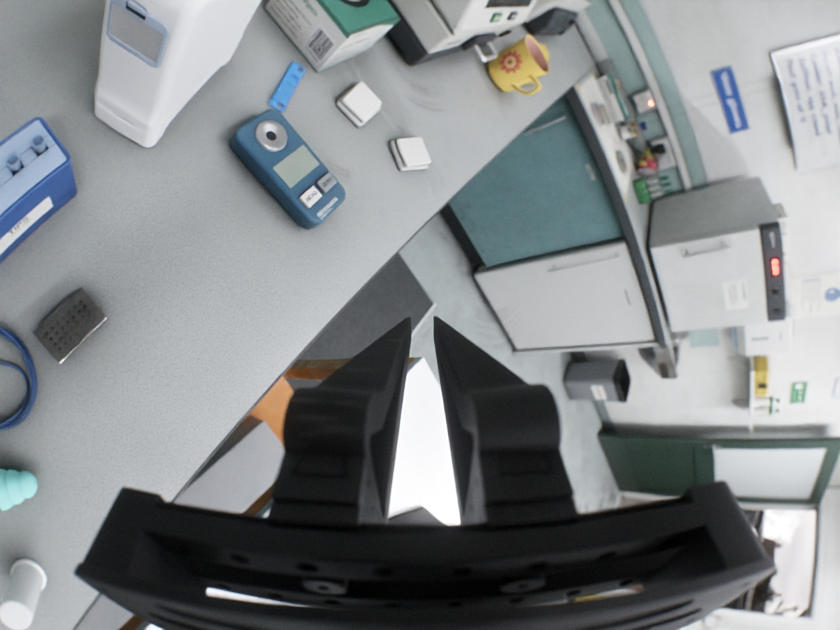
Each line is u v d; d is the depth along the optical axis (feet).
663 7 3.473
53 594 0.530
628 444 9.460
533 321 6.314
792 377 5.804
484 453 0.259
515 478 0.239
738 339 5.845
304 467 0.248
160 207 0.875
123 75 0.602
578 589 0.242
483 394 0.274
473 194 5.269
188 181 0.932
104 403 0.738
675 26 3.568
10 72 0.525
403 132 1.561
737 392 6.926
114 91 0.647
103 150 0.755
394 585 0.248
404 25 1.447
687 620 0.202
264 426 2.809
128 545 0.183
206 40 0.648
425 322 5.640
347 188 1.330
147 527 0.198
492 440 0.256
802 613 6.964
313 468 0.248
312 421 0.259
